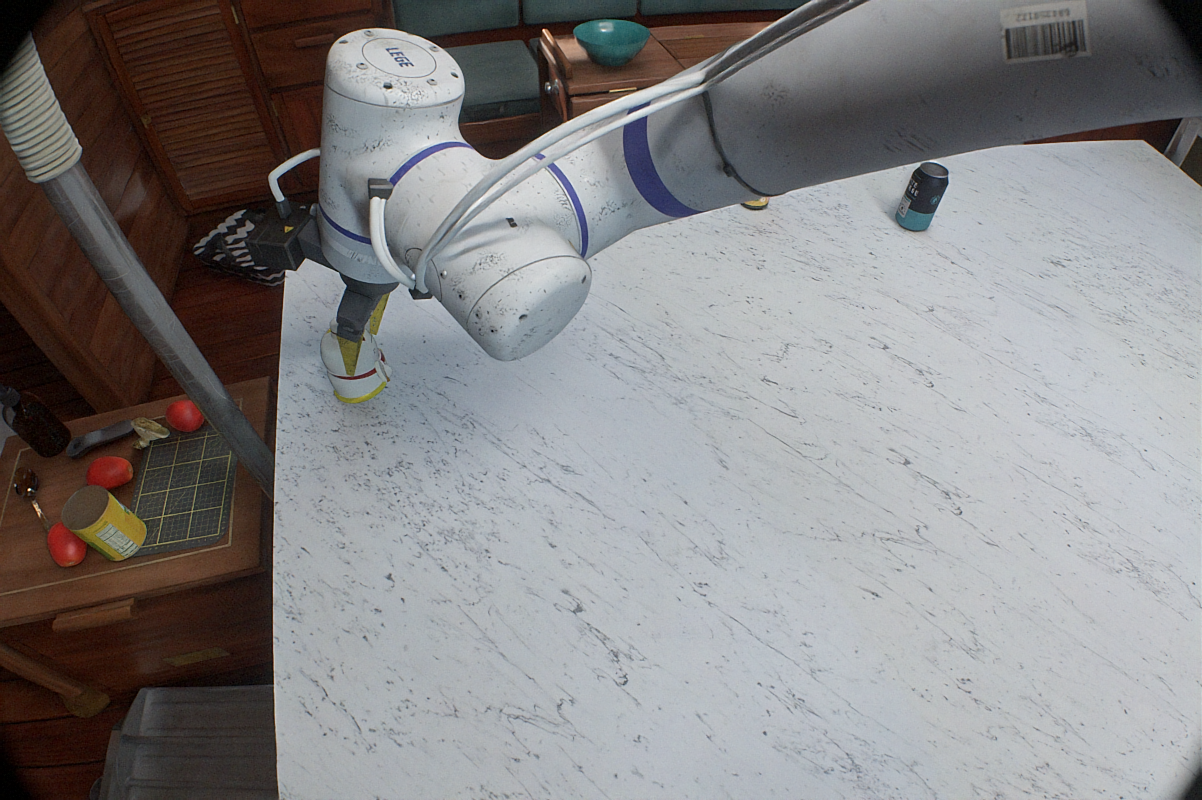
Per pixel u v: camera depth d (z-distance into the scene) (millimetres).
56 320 1251
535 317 413
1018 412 728
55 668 948
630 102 336
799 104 304
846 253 916
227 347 1770
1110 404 740
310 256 557
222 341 1787
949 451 689
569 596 575
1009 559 604
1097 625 557
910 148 289
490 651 542
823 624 562
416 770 478
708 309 830
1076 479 666
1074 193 1072
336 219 474
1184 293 899
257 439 738
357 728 497
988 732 498
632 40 1346
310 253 554
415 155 411
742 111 332
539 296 395
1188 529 623
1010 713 508
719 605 573
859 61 271
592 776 480
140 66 1647
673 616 565
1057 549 610
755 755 491
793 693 523
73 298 1350
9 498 898
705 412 718
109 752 979
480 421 703
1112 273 919
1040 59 214
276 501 631
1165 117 210
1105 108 216
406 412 709
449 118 423
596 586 582
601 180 443
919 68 251
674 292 851
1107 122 226
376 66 390
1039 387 755
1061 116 231
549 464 668
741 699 520
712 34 1462
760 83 318
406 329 795
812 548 611
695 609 570
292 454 669
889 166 316
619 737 499
